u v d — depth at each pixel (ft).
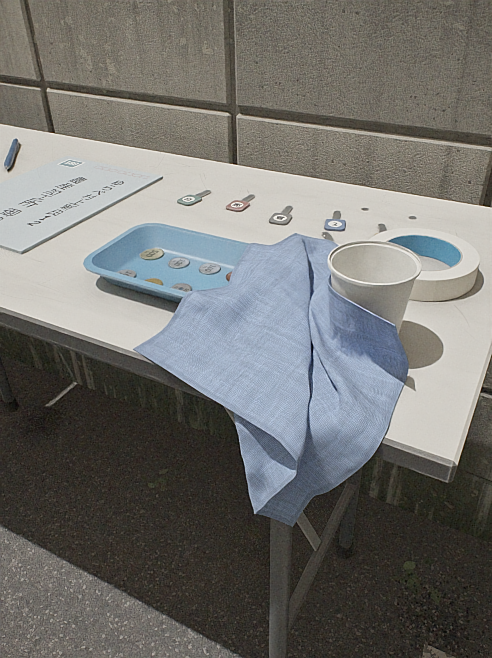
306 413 1.416
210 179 2.726
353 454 1.404
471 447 3.410
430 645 3.219
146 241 2.127
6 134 3.345
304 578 2.814
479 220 2.311
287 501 1.660
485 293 1.867
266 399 1.464
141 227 2.125
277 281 1.799
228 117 3.058
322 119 2.844
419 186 2.763
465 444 3.420
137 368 1.662
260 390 1.481
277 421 1.416
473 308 1.798
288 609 2.451
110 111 3.396
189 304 1.711
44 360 5.144
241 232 2.261
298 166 3.007
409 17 2.424
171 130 3.263
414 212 2.384
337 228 2.251
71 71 3.385
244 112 3.022
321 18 2.588
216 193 2.586
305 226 2.295
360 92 2.671
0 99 3.768
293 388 1.462
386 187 2.842
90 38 3.210
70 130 3.617
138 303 1.853
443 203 2.453
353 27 2.545
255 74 2.864
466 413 1.421
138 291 1.894
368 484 3.991
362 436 1.374
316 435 1.423
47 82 3.539
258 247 1.970
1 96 3.751
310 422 1.426
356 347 1.566
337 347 1.614
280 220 2.318
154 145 3.372
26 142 3.220
